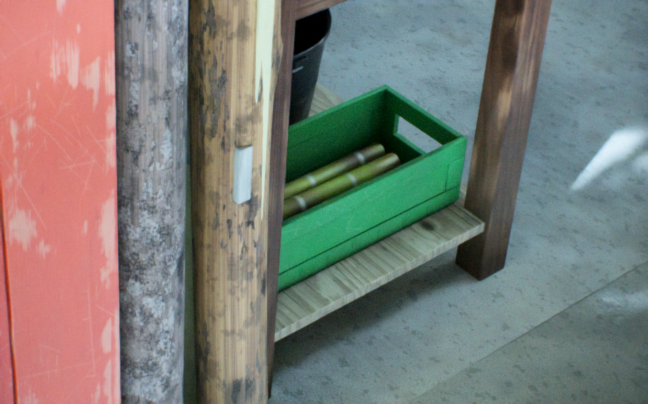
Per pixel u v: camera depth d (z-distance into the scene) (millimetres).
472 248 2531
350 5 3227
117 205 1703
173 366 1860
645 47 3169
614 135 2911
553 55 3122
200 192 1879
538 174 2797
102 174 1603
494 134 2387
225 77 1761
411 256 2404
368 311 2475
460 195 2536
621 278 2583
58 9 1450
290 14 1901
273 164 2028
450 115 2929
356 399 2317
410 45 3118
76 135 1549
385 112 2558
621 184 2789
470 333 2449
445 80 3024
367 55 3078
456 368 2383
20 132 1497
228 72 1757
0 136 1483
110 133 1580
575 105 2983
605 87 3040
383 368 2373
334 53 3076
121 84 1603
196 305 2000
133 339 1812
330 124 2486
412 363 2386
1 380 1660
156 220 1707
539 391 2358
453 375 2371
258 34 1731
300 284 2335
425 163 2394
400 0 3257
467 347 2422
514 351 2425
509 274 2570
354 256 2395
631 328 2485
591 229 2679
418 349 2412
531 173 2798
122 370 1850
